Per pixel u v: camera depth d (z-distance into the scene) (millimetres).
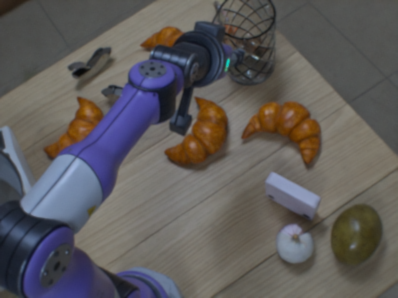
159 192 871
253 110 904
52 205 392
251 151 873
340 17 1962
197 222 839
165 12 1022
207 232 830
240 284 789
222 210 840
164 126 920
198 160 851
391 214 794
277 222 818
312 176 838
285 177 845
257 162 864
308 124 825
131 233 850
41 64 2106
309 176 839
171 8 1023
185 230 837
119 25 1028
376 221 733
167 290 756
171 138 908
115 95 925
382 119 1771
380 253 774
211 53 594
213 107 867
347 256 727
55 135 949
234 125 898
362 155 839
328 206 815
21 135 961
